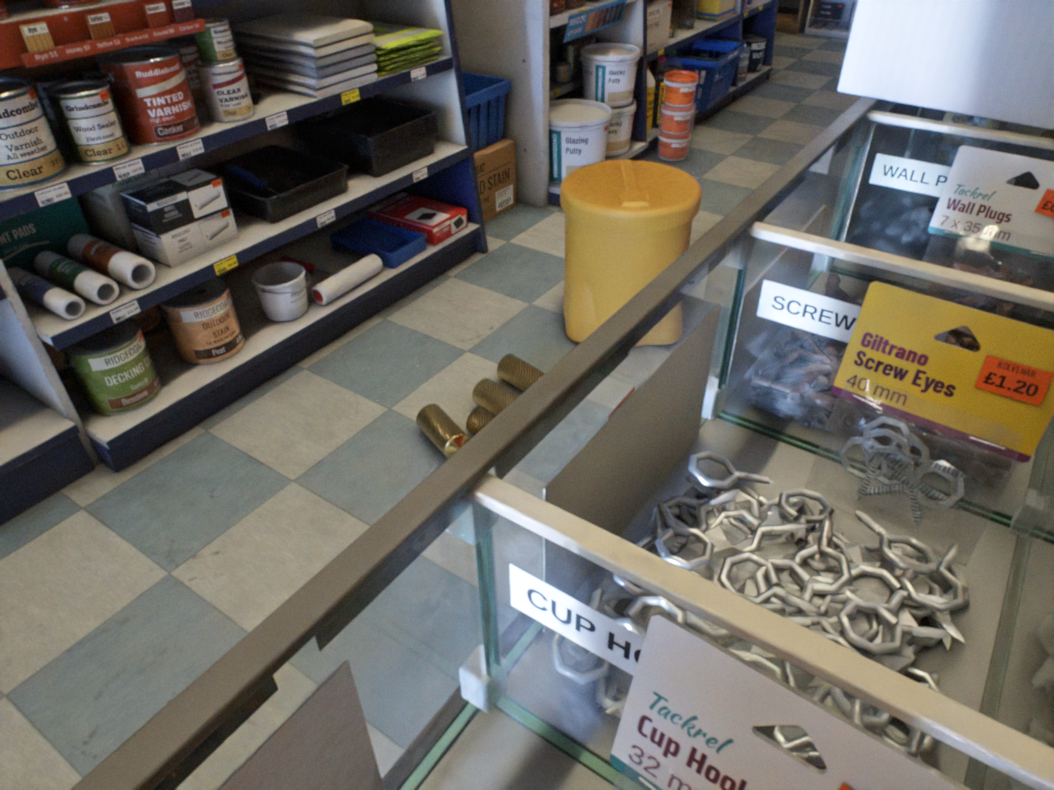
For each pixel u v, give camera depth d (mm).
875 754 146
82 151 1412
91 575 1387
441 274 2322
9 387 1628
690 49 3650
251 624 1298
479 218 2364
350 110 2227
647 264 1825
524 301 2184
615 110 2822
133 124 1493
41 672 1227
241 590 1357
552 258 2403
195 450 1667
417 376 1887
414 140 2081
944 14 403
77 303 1459
